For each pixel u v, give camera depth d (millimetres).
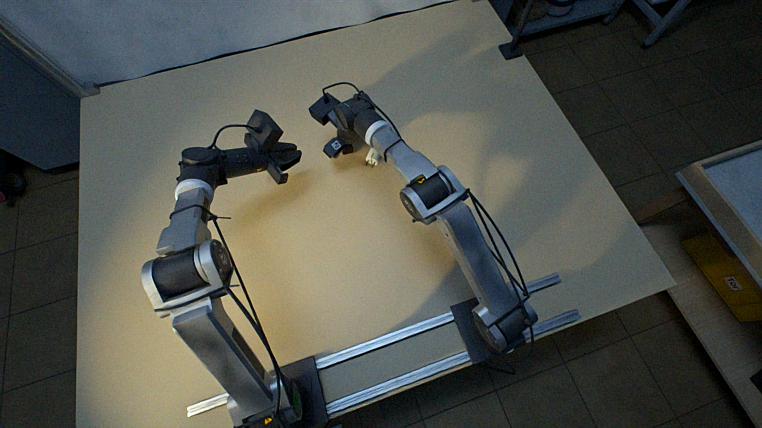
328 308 749
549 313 743
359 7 1038
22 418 1306
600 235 812
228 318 455
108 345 721
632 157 1746
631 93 1907
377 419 1297
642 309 1454
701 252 1328
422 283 769
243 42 1024
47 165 1611
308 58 1035
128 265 788
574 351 1390
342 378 695
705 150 1761
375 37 1068
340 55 1039
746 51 2027
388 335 707
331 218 831
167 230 461
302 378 668
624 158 1744
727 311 1298
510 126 935
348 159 896
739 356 1237
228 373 460
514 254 795
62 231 1601
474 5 1123
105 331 732
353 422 1293
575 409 1310
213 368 449
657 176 1703
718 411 1306
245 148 665
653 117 1843
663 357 1381
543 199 849
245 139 728
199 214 490
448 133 927
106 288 767
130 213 838
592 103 1881
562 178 872
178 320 409
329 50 1047
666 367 1366
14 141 1438
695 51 2029
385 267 784
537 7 1898
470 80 999
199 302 421
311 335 727
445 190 547
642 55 2018
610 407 1313
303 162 893
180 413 672
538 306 749
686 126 1819
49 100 1327
